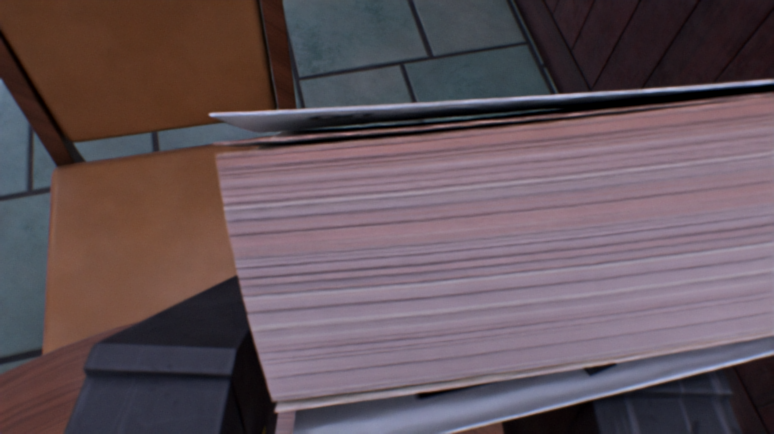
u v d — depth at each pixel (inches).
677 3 47.57
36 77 34.81
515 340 3.79
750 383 47.83
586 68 62.56
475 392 4.27
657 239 3.78
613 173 3.69
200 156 41.03
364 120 4.70
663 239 3.77
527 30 74.04
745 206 3.78
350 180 3.57
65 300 35.80
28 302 54.77
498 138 3.61
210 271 37.12
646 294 3.81
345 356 3.72
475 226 3.66
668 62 49.96
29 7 31.32
